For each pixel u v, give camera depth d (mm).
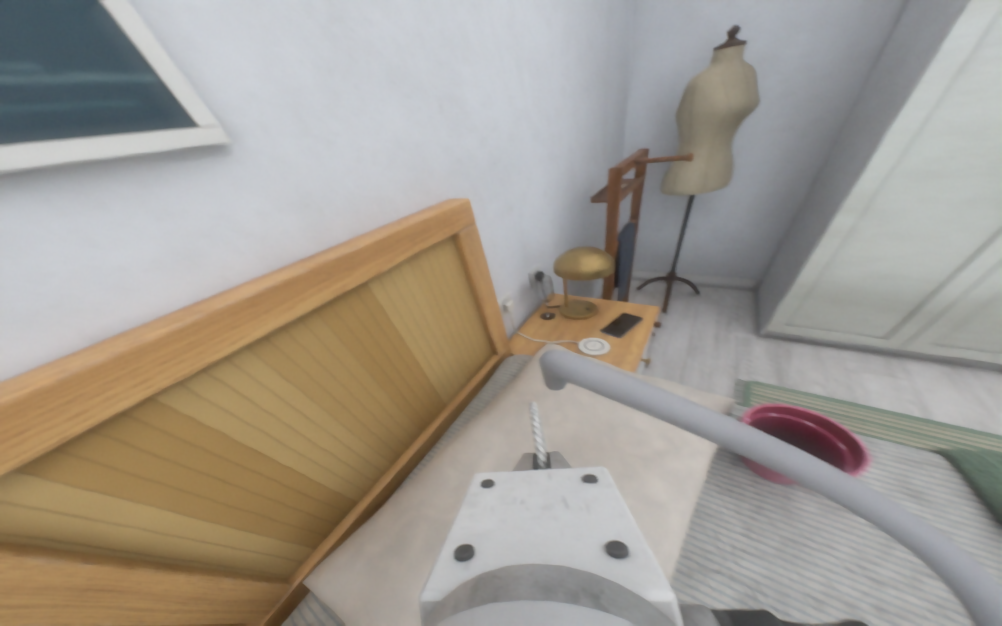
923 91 848
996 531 428
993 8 724
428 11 533
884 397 1233
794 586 412
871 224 1097
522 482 136
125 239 315
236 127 364
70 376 270
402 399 668
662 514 411
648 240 2077
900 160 960
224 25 335
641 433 502
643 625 63
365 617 371
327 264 435
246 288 381
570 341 1018
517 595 67
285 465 480
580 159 1264
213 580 414
